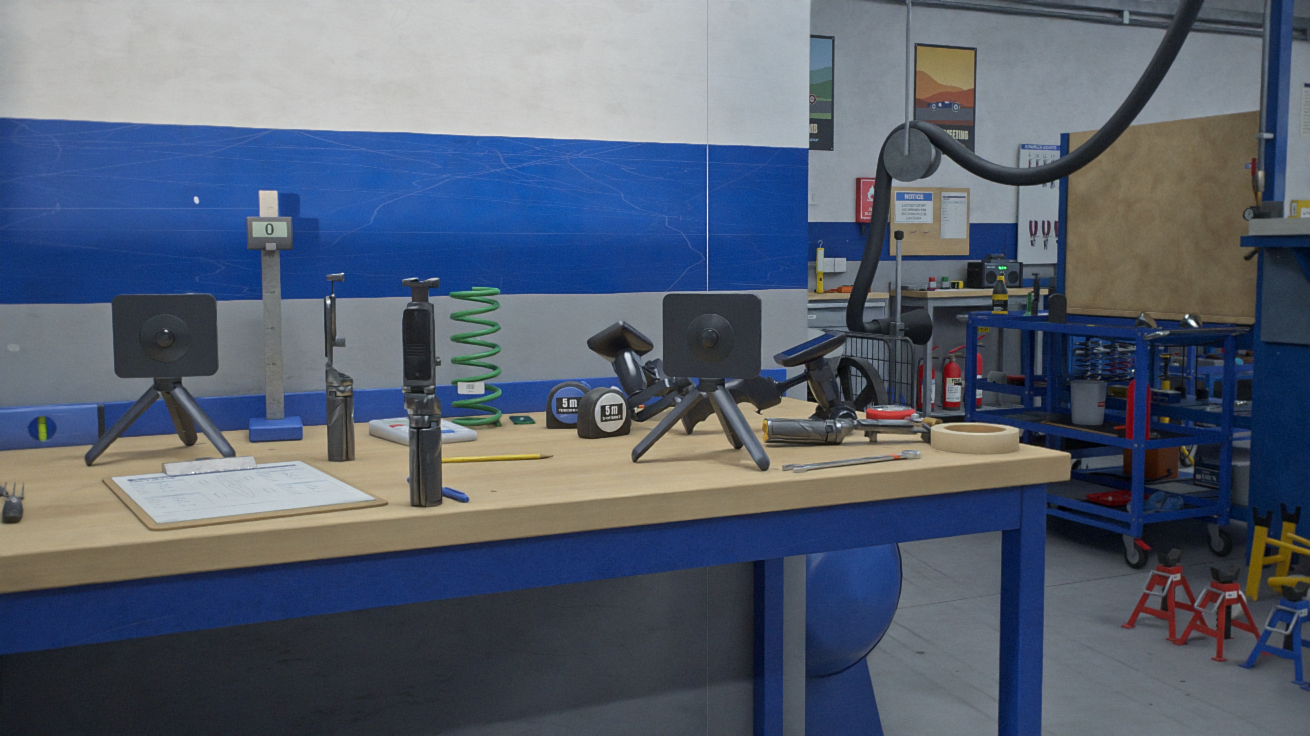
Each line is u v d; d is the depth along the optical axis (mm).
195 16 1765
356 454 1600
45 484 1403
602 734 2122
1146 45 8883
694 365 1531
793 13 2172
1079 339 8207
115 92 1730
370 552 1217
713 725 2213
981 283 8185
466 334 1801
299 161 1840
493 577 1296
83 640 1135
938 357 8070
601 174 2043
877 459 1523
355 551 1211
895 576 2701
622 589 2117
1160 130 5050
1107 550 4866
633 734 2148
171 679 1820
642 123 2067
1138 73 8872
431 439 1262
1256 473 4566
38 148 1695
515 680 2048
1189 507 4836
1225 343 4699
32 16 1680
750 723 2246
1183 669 3491
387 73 1884
